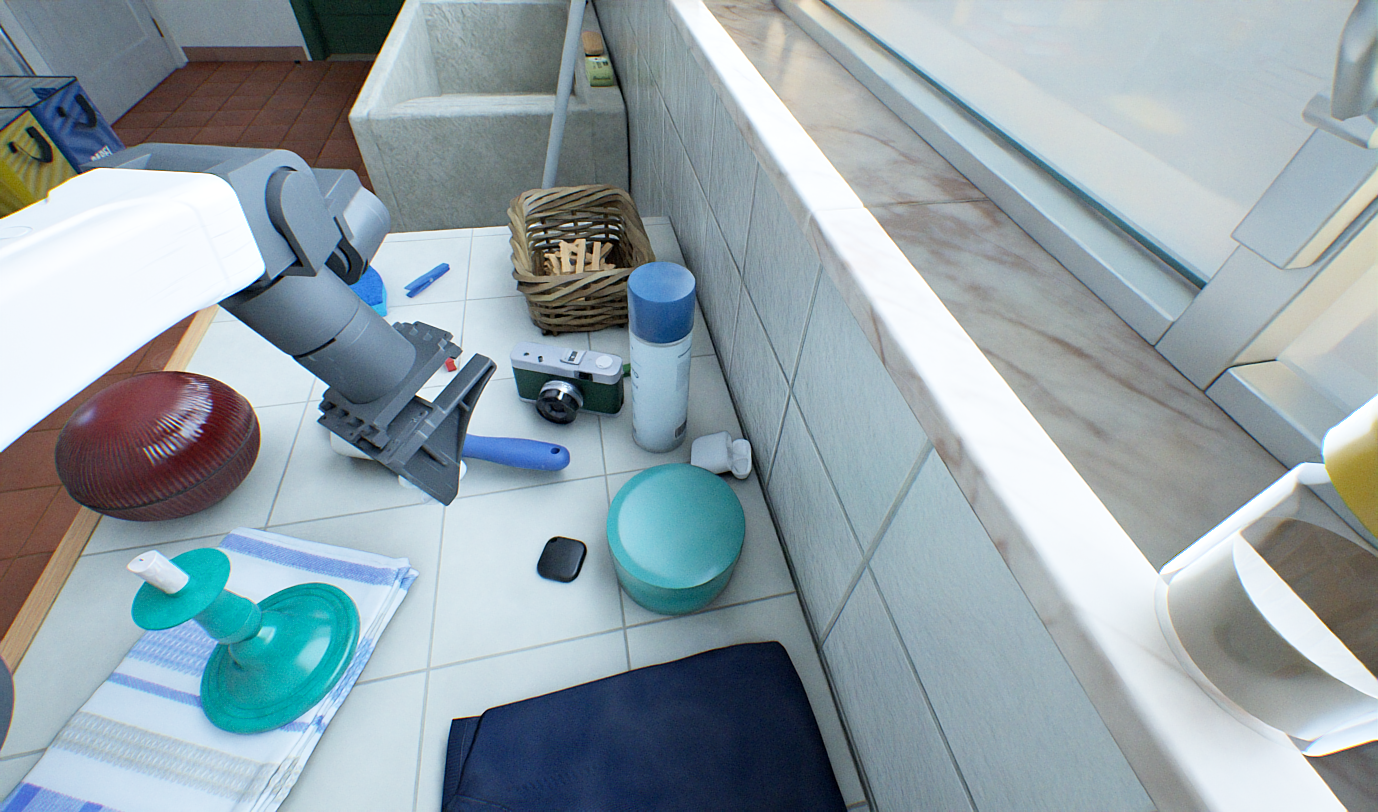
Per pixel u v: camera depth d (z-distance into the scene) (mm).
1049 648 225
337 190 389
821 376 415
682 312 483
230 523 522
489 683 444
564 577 500
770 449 555
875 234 345
